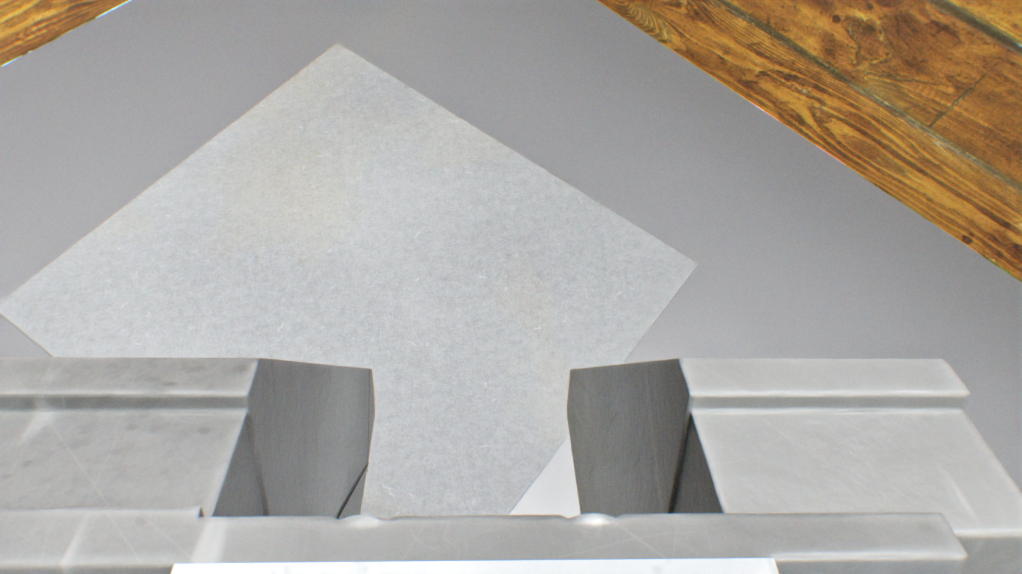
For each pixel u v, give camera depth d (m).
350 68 0.601
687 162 0.585
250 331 0.487
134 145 0.553
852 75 0.551
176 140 0.558
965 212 0.554
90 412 0.074
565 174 0.571
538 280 0.521
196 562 0.057
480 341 0.496
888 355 0.518
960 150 0.530
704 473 0.072
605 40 0.642
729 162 0.588
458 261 0.524
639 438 0.098
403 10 0.641
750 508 0.067
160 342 0.478
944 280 0.551
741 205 0.569
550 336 0.502
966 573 0.068
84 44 0.595
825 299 0.535
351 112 0.580
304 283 0.506
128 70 0.586
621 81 0.621
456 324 0.500
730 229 0.558
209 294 0.497
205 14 0.621
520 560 0.058
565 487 0.457
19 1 0.561
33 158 0.541
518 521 0.061
